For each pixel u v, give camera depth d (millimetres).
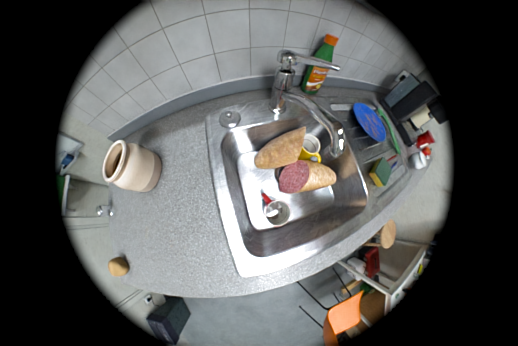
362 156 287
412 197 464
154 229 219
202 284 181
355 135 311
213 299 748
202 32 147
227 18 132
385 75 295
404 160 279
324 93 365
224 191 253
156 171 245
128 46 95
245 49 217
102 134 242
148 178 220
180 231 223
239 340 511
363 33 145
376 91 413
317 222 301
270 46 218
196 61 210
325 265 195
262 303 745
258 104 331
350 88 397
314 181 319
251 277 193
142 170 198
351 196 308
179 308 576
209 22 130
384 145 304
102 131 226
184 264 196
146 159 212
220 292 176
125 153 157
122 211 226
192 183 260
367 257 724
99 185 524
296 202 398
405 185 243
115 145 164
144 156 207
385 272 587
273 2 108
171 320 401
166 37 125
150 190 251
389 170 234
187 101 315
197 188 256
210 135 296
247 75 300
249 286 185
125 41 82
